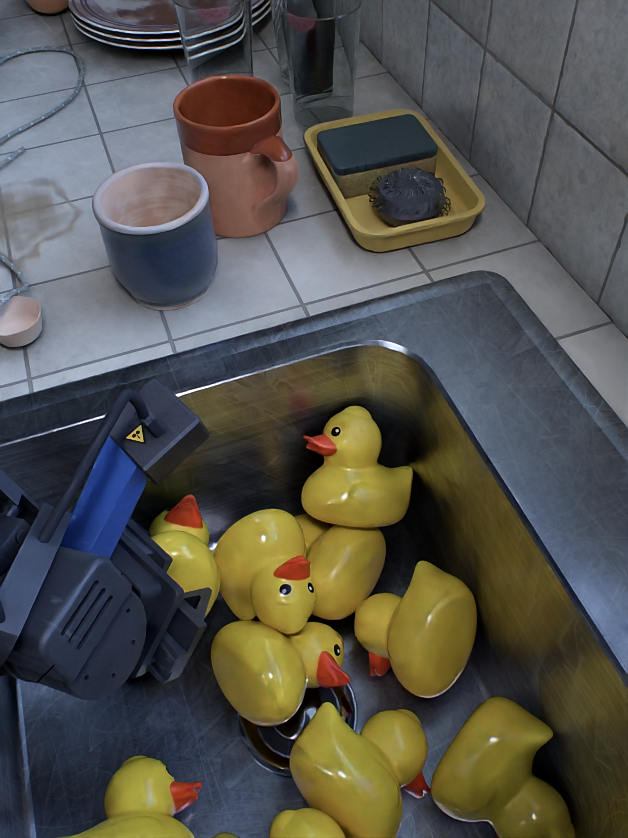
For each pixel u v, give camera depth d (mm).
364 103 772
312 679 548
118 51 865
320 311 577
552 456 480
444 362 535
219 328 569
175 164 562
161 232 518
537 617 466
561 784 493
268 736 557
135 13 873
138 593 475
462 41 647
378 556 601
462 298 577
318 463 637
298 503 667
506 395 514
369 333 557
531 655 488
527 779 484
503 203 656
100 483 422
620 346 543
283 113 766
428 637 517
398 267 607
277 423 584
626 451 479
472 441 494
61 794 537
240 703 537
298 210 660
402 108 763
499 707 488
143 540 497
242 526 558
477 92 648
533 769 531
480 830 514
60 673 349
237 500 634
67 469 541
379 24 798
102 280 609
